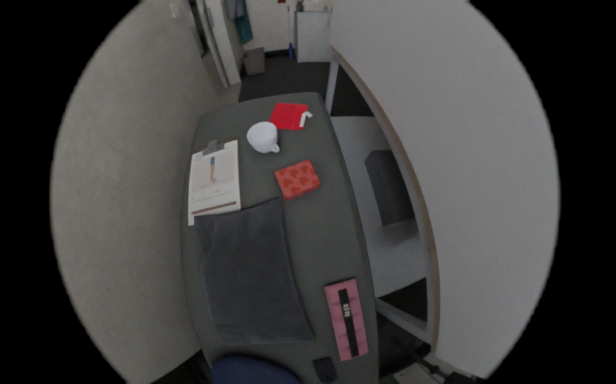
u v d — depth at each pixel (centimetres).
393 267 73.9
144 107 29.3
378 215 83.5
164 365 13.3
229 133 57.0
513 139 5.2
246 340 30.3
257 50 155.6
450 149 17.8
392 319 40.1
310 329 35.5
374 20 20.0
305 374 29.1
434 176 23.0
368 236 79.8
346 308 35.8
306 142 55.1
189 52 46.1
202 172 50.8
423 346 65.8
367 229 81.0
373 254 76.6
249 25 118.0
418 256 75.3
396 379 43.3
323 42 146.9
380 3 13.5
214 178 49.9
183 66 45.9
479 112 9.7
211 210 46.2
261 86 155.7
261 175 50.7
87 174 9.8
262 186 49.4
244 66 164.7
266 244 38.1
